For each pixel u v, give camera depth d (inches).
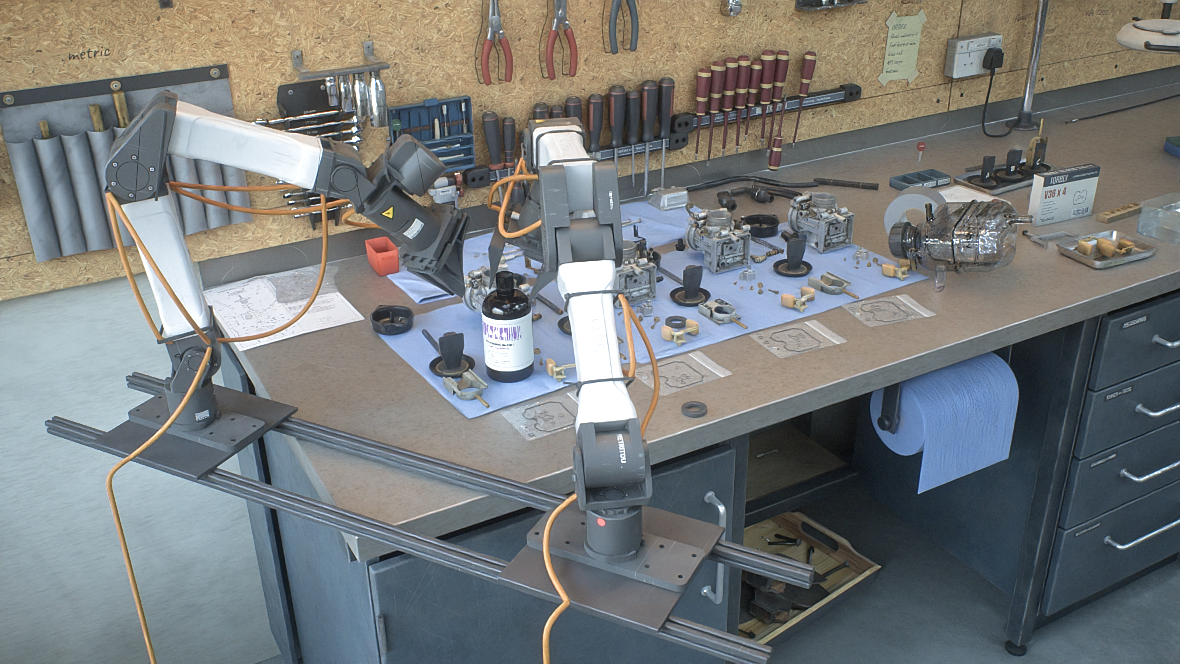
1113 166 100.01
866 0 98.19
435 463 57.22
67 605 84.54
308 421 60.98
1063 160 101.83
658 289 77.76
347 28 76.58
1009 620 93.63
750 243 85.16
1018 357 88.02
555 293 77.52
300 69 74.67
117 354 78.94
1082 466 85.52
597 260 51.21
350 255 83.98
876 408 78.28
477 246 85.58
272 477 77.58
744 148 97.89
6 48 66.94
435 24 79.57
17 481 78.95
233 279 80.19
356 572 59.02
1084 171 86.81
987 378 77.20
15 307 74.31
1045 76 113.61
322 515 53.34
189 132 52.71
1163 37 91.91
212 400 59.59
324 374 67.52
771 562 49.26
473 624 60.59
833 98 99.61
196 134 52.95
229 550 89.65
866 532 109.99
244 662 94.62
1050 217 87.34
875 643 95.91
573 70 85.14
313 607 75.00
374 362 68.80
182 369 57.24
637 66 89.23
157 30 70.68
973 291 76.50
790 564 49.22
